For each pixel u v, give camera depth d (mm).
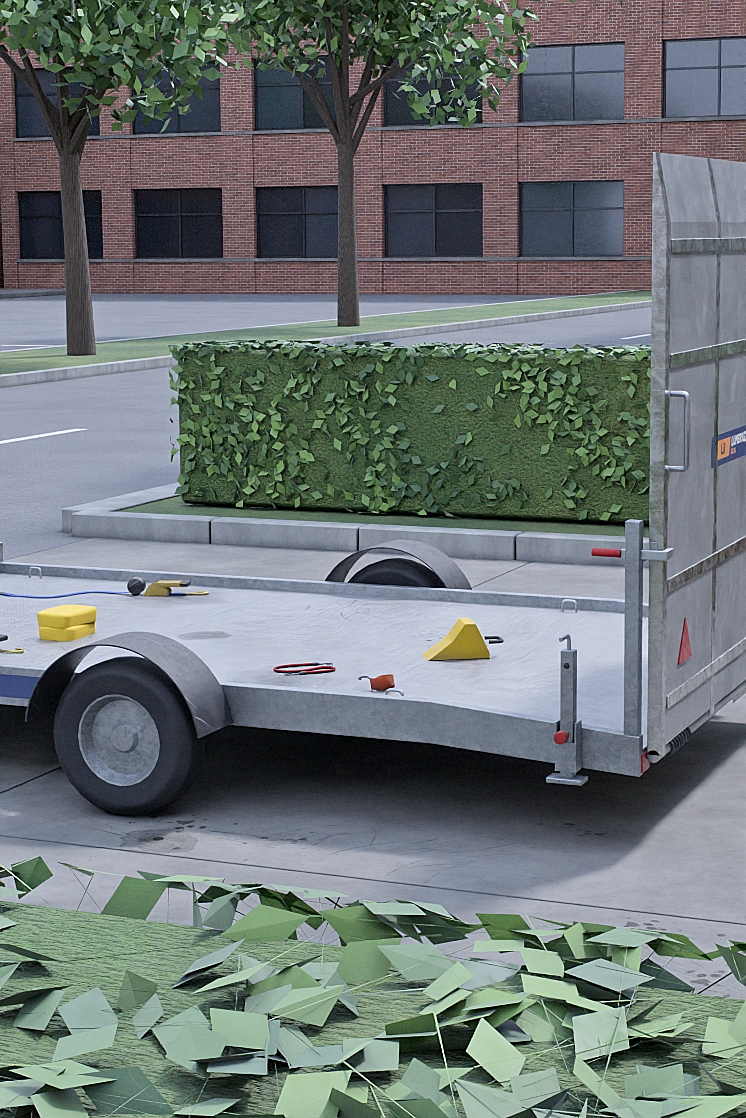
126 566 10904
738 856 5748
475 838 5942
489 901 5381
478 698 6168
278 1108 1560
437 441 11704
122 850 5871
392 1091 1619
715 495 6146
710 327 6004
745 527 6514
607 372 11245
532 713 6039
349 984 1855
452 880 5558
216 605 7740
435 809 6246
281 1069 1667
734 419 6317
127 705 6169
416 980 1863
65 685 6368
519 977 1868
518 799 6348
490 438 11579
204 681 6122
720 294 6089
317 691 6077
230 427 12171
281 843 5911
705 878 5556
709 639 6172
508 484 11575
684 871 5618
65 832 6040
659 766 6724
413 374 11689
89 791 6207
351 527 11350
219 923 1991
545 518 11541
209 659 6754
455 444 11665
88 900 5419
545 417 11426
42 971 1895
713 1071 1655
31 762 6849
